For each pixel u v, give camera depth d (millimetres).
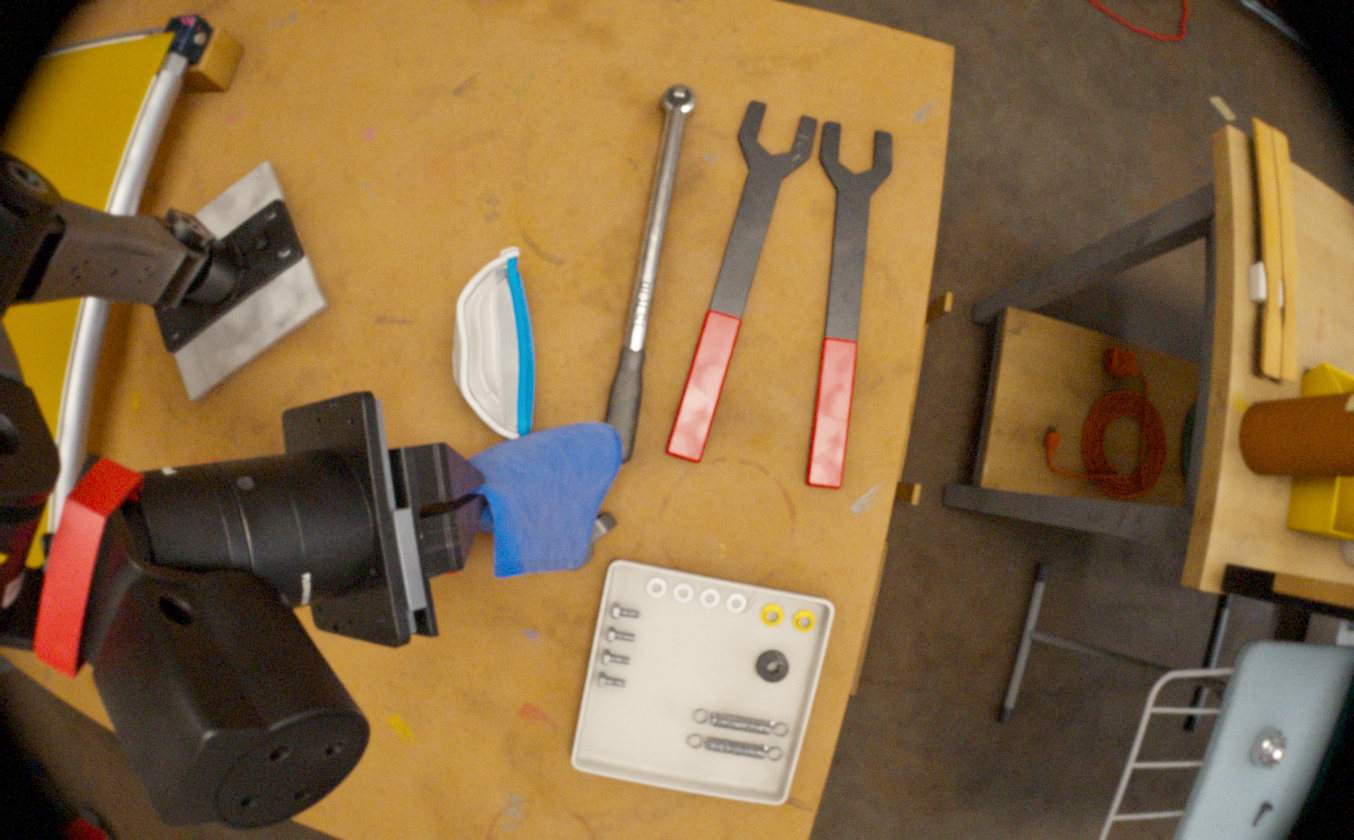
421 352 638
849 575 631
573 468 491
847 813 1465
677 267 640
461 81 648
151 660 147
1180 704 1470
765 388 637
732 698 624
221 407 636
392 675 627
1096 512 875
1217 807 600
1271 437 541
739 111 646
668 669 625
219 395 637
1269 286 572
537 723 626
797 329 638
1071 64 1529
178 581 172
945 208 1513
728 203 643
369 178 644
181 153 646
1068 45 1531
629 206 642
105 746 1464
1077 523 920
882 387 637
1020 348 1301
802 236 641
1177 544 682
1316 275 602
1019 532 1488
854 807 1466
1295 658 606
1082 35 1533
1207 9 1542
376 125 646
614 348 638
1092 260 989
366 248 641
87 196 544
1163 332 1504
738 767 621
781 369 637
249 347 625
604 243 641
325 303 629
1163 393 1298
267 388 637
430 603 273
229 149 646
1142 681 1474
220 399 636
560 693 627
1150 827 1457
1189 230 749
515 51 649
